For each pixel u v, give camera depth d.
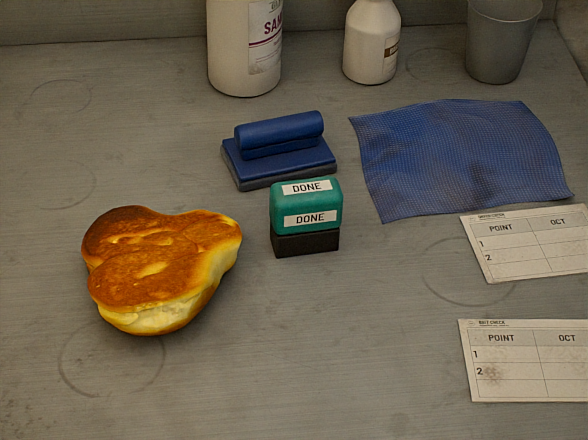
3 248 1.033
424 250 1.045
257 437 0.885
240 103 1.203
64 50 1.267
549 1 1.320
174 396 0.913
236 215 1.073
